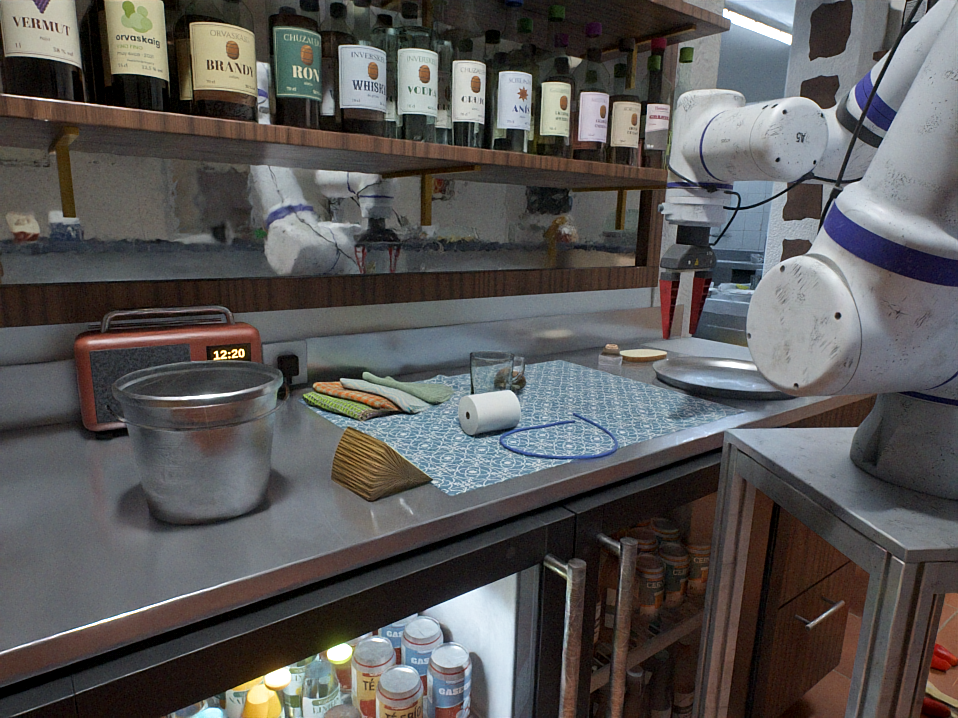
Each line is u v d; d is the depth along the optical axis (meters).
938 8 0.706
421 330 1.360
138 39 0.800
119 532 0.653
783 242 2.571
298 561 0.608
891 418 0.777
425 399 1.122
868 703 0.655
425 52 1.041
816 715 1.611
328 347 1.236
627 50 1.383
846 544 0.691
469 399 0.964
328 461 0.859
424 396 1.122
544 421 1.053
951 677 1.763
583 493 0.871
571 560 0.753
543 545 0.782
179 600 0.544
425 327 1.368
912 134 0.569
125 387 0.693
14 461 0.830
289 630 0.587
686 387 1.277
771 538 1.180
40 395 0.963
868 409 1.447
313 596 0.617
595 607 0.872
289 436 0.953
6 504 0.708
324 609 0.605
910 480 0.740
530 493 0.786
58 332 0.973
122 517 0.685
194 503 0.663
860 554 0.669
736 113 0.845
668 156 0.999
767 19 4.146
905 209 0.585
